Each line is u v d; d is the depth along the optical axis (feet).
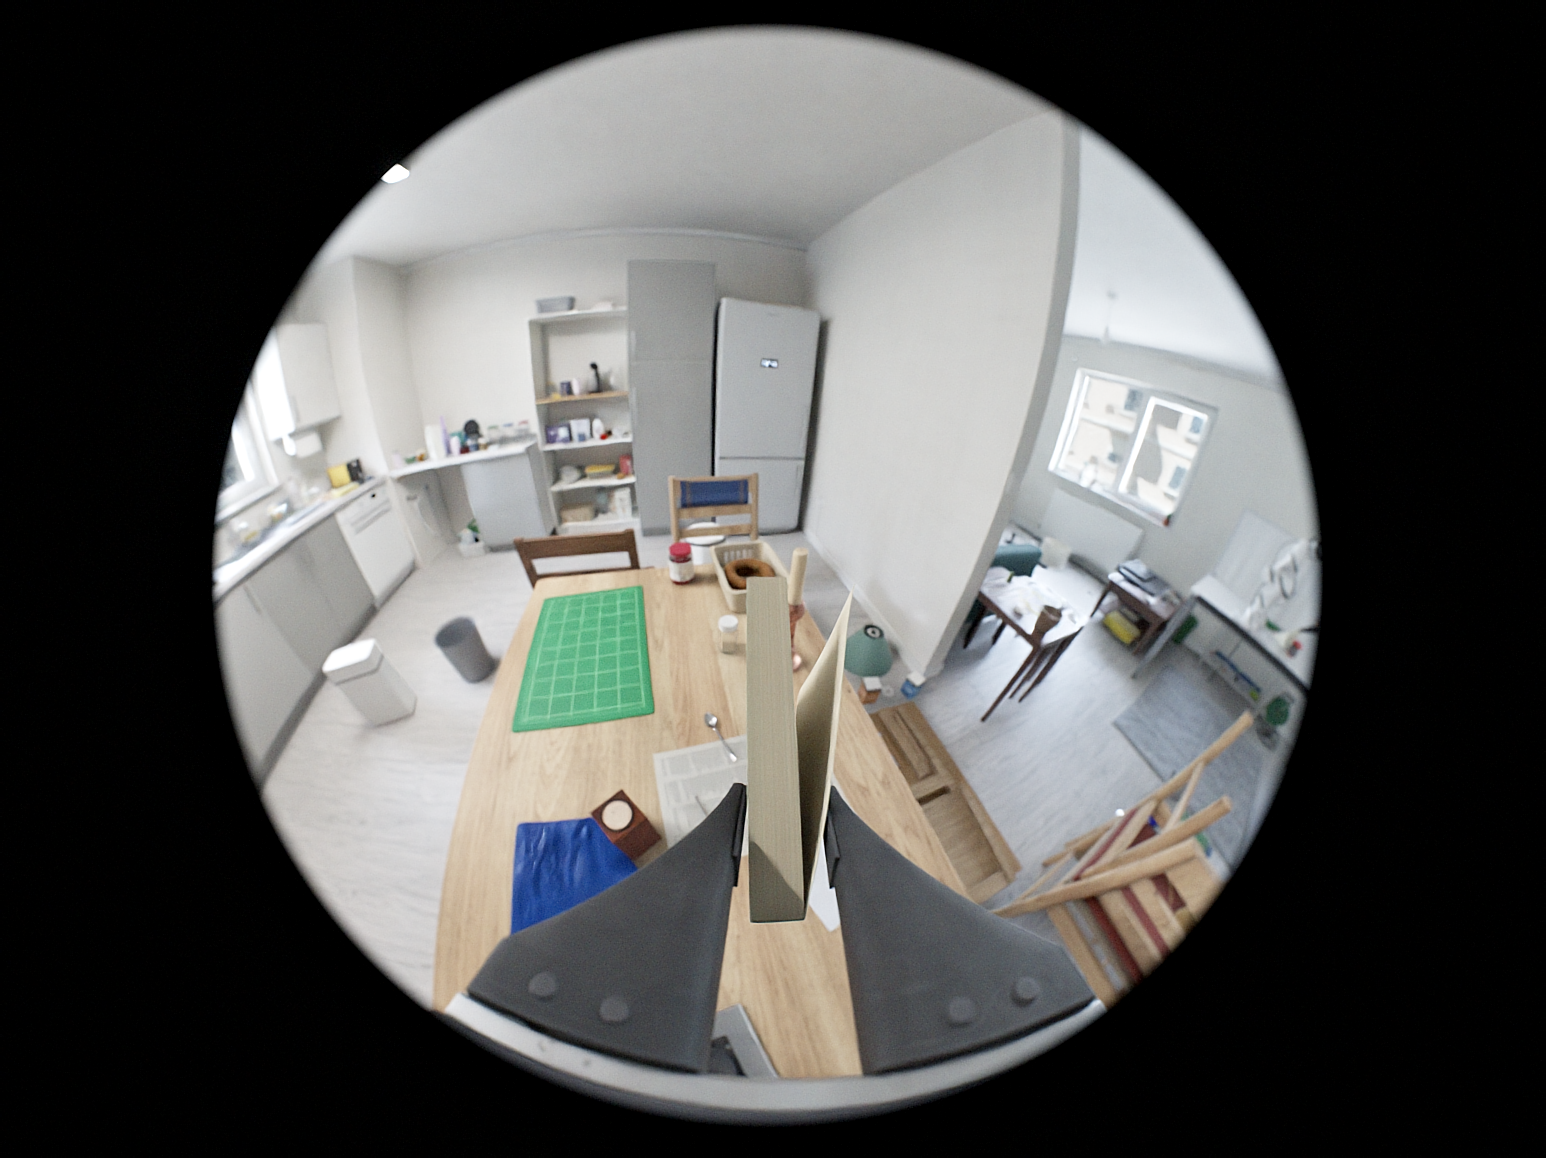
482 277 5.127
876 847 0.213
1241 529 3.857
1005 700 4.985
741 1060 0.515
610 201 4.231
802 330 6.621
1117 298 4.267
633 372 6.481
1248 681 3.884
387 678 3.177
